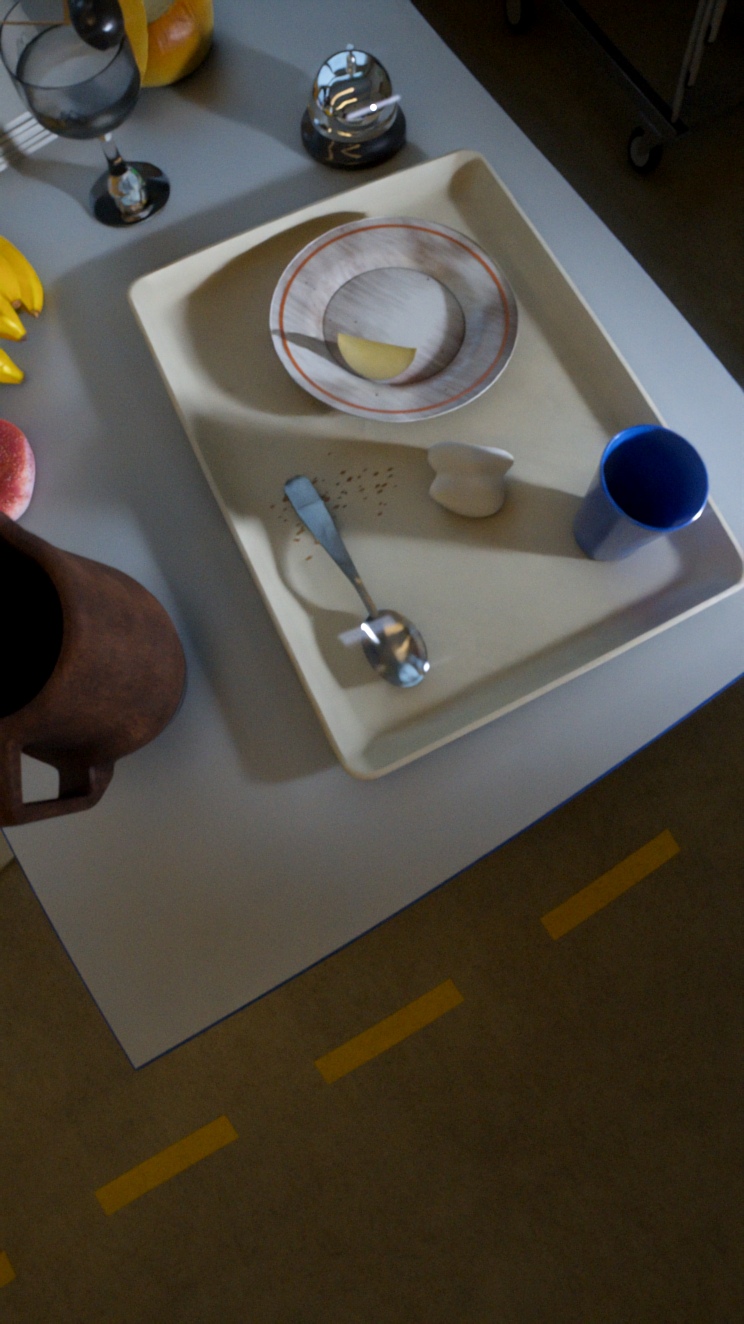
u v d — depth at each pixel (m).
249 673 0.459
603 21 1.465
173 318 0.503
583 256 0.515
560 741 0.452
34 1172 1.064
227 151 0.533
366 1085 1.093
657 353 0.500
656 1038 1.103
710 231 1.367
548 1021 1.110
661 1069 1.094
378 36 0.554
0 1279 1.036
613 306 0.507
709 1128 1.077
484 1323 1.027
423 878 0.438
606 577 0.468
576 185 1.384
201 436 0.473
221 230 0.519
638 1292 1.034
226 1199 1.059
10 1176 1.063
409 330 0.493
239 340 0.499
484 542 0.472
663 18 1.466
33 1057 1.096
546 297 0.502
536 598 0.466
